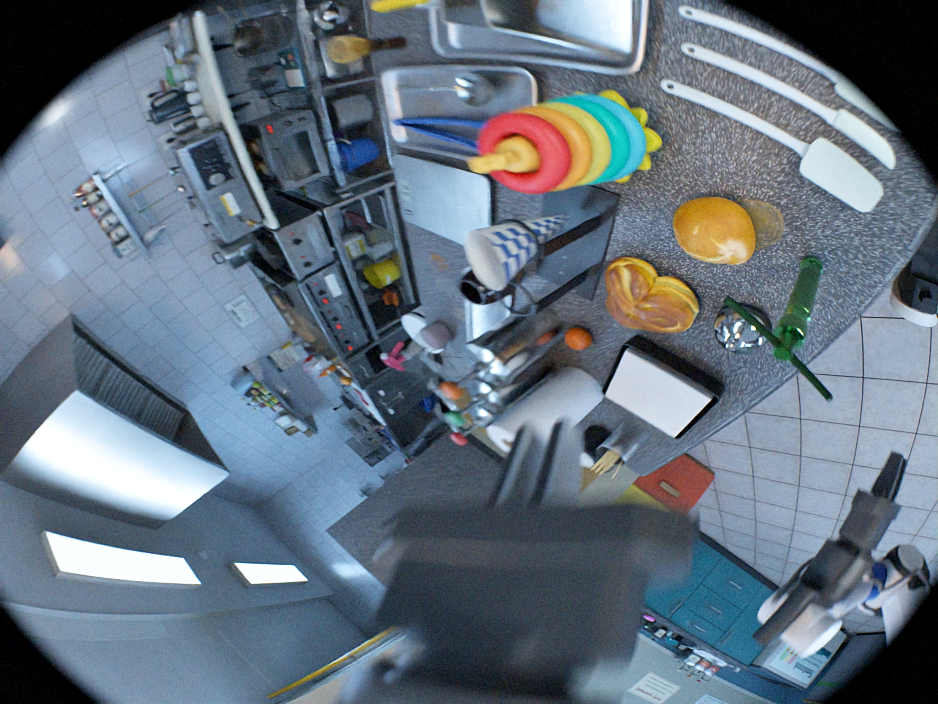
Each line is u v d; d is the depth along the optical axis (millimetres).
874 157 134
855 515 243
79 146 833
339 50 333
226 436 3293
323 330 2429
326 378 3839
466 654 80
